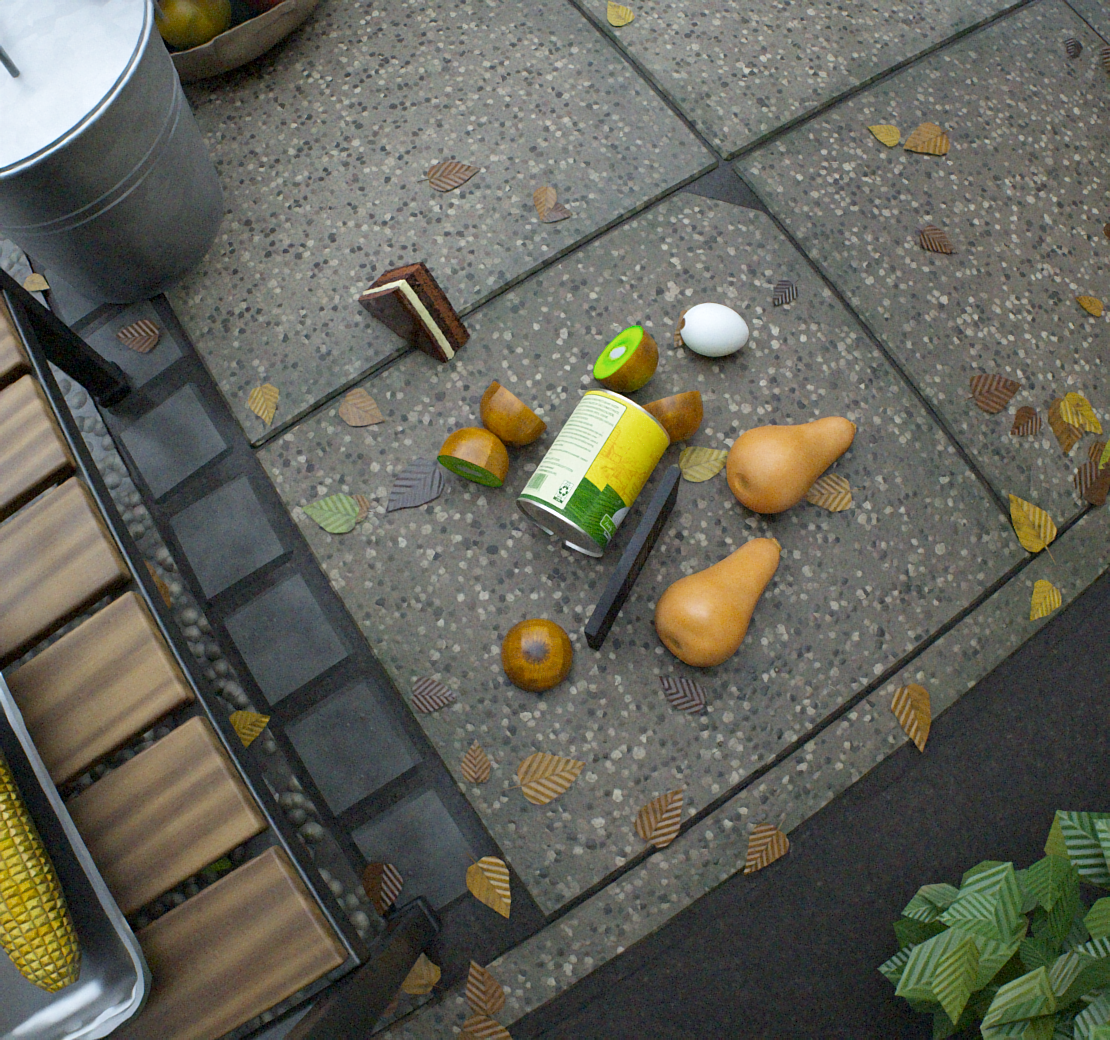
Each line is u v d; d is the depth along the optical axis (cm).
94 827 43.7
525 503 65.4
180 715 46.7
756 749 65.0
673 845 63.5
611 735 65.5
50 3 53.2
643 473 64.6
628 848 63.5
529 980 61.3
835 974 60.4
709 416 71.1
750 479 64.3
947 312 73.0
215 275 75.1
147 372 73.2
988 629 66.5
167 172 63.5
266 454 71.2
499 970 61.5
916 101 78.4
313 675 67.0
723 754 64.9
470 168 76.8
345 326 73.6
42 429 49.1
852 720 65.2
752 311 73.3
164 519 70.7
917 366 71.8
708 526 69.0
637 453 63.6
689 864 63.0
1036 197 75.8
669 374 72.0
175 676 45.7
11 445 48.9
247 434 71.5
